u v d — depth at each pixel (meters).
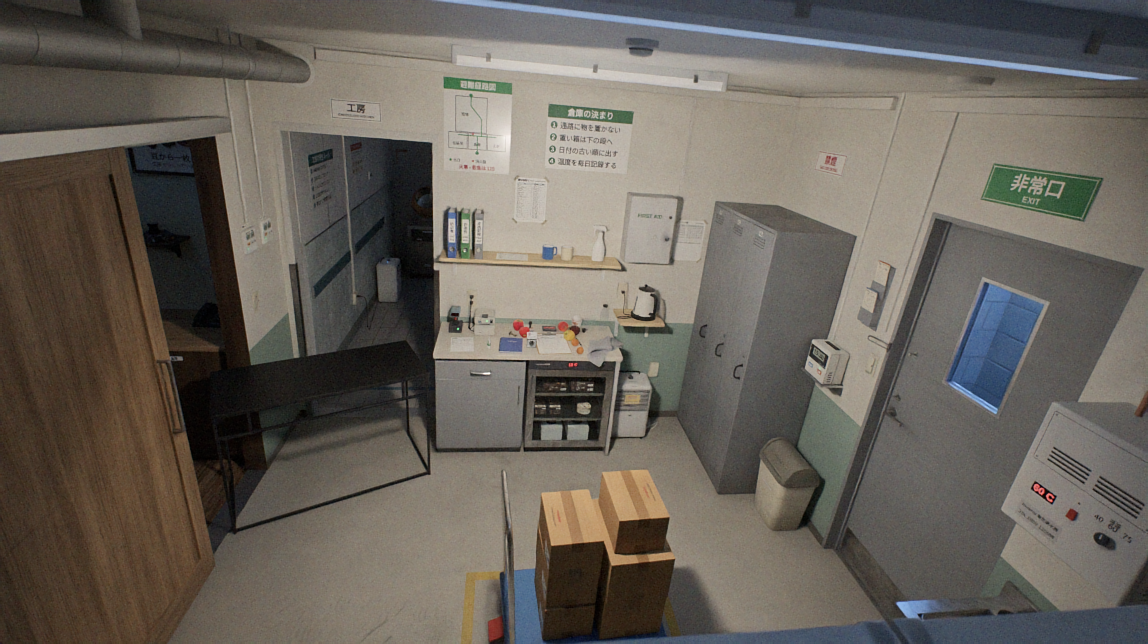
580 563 2.124
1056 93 1.880
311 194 3.923
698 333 3.876
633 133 3.429
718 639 0.590
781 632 0.605
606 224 3.634
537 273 3.701
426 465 3.456
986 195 2.134
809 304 3.019
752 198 3.702
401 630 2.416
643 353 4.054
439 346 3.368
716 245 3.607
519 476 3.469
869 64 1.650
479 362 3.347
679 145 3.497
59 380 1.669
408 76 3.135
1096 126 1.750
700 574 2.855
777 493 3.103
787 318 3.035
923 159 2.463
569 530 2.136
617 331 3.935
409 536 2.926
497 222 3.530
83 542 1.790
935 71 1.673
